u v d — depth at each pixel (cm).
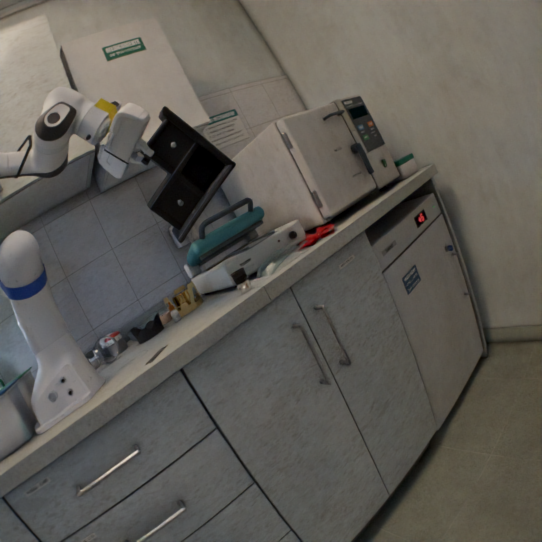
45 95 81.1
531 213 108.9
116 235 121.7
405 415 104.3
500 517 71.8
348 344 93.7
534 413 96.7
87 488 53.8
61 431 55.1
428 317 118.7
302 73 163.5
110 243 120.3
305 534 81.1
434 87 116.9
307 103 172.4
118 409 61.6
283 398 81.9
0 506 45.4
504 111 98.6
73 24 113.9
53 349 67.0
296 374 84.4
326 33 139.2
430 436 111.4
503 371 128.3
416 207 122.1
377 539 93.9
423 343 115.9
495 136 107.2
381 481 96.9
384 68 129.2
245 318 77.6
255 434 77.2
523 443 89.6
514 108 94.6
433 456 114.4
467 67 100.8
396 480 100.7
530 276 120.4
